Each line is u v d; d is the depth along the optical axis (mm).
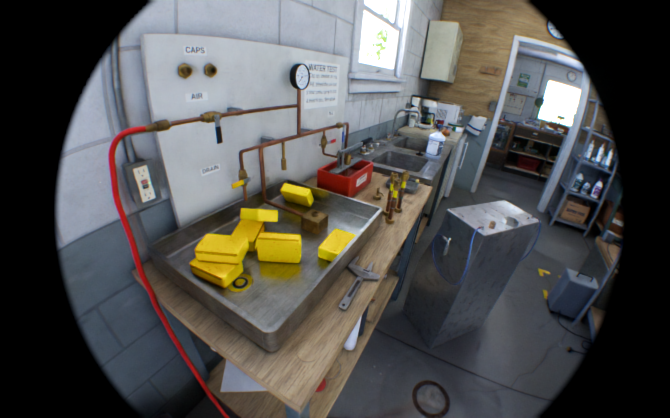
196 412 1008
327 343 518
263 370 455
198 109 663
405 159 1812
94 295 556
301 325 552
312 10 952
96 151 488
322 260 731
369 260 766
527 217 1172
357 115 1631
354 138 1699
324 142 1192
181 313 543
